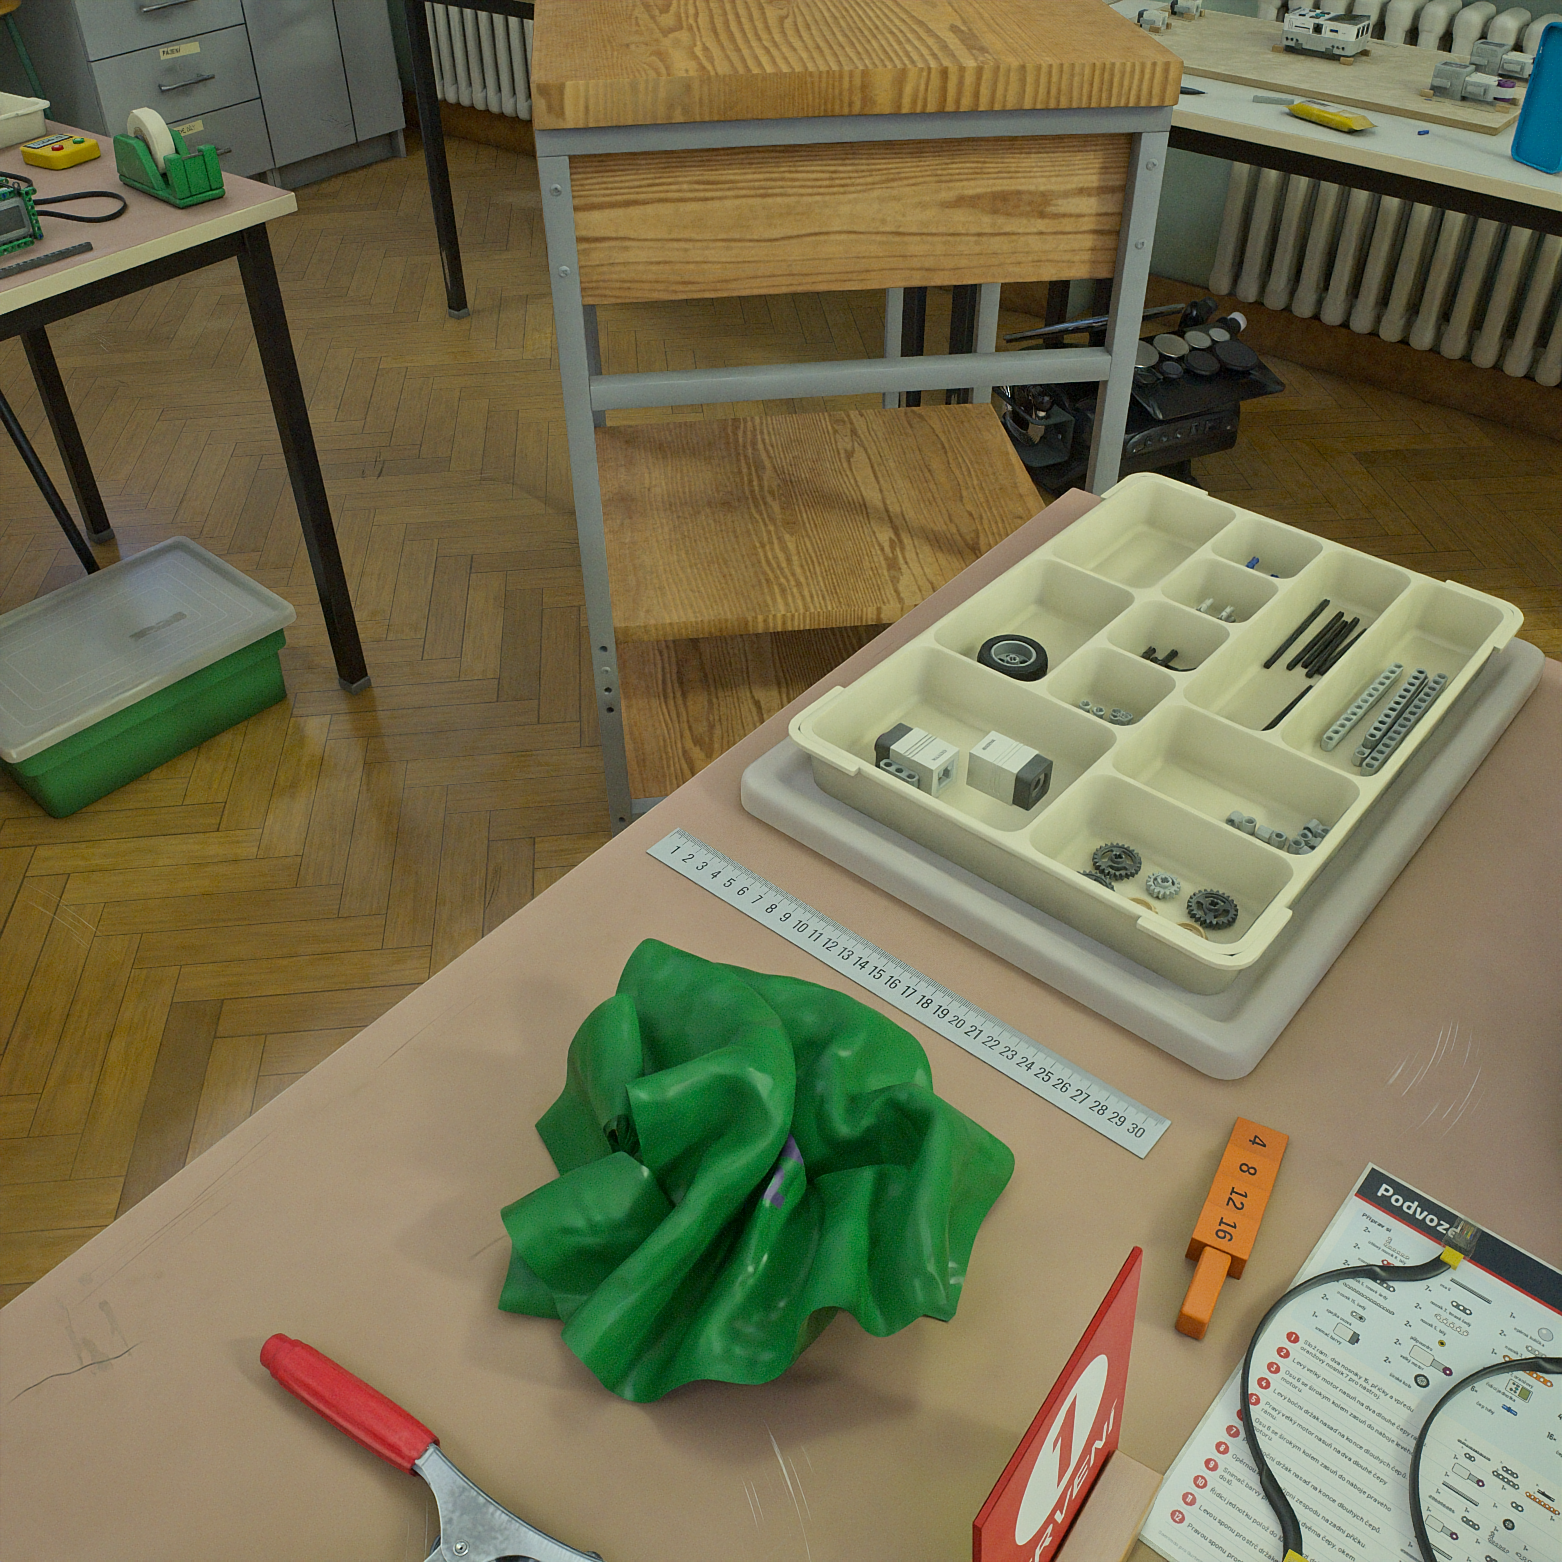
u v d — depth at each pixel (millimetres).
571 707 2082
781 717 885
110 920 1759
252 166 3705
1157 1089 669
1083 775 763
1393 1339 570
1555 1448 533
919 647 854
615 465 1644
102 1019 1637
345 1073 678
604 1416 551
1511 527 2462
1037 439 2400
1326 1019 699
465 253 3479
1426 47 2397
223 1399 555
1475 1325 573
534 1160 641
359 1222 617
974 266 1204
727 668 1716
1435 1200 619
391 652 2190
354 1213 620
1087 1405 454
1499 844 794
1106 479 1328
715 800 827
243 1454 538
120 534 2471
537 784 1951
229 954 1715
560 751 2005
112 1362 566
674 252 1165
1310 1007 705
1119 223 1195
